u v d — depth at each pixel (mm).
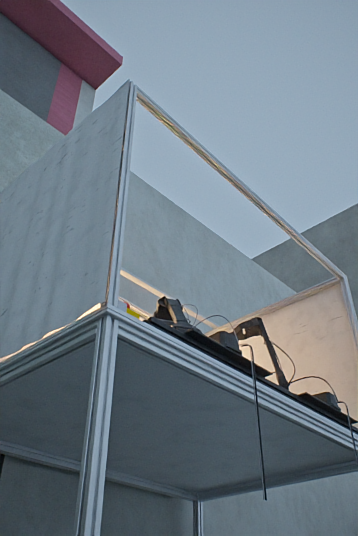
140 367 1385
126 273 2585
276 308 2803
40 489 2067
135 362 1360
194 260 3679
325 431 1756
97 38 3389
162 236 3501
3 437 1862
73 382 1465
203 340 1389
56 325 1267
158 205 3629
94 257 1287
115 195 1361
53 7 3174
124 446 1948
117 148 1492
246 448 1968
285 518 3201
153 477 2318
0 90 2894
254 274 4297
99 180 1490
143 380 1454
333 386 2367
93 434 996
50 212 1636
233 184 2040
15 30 3236
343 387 2331
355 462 2089
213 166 1962
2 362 1394
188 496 2502
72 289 1303
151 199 3593
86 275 1278
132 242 3219
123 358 1341
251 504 3012
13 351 1368
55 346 1258
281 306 2786
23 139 2866
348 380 2329
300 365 2548
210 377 1361
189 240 3744
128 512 2339
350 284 8954
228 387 1407
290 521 3227
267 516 3077
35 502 2028
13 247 1728
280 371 1995
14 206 1903
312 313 2642
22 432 1817
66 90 3378
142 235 3331
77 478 2215
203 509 2702
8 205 1975
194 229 3865
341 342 2444
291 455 2042
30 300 1441
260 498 3099
